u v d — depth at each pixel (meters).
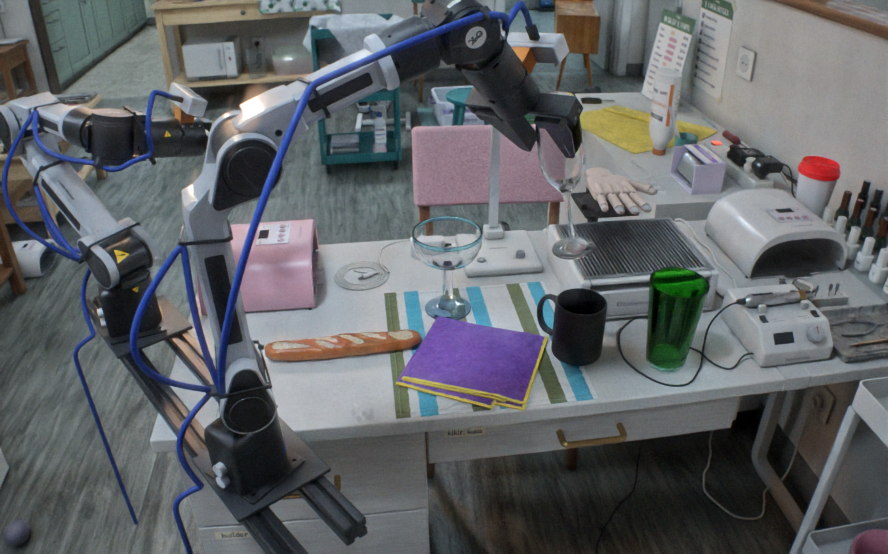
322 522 1.090
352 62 0.629
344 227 3.188
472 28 0.673
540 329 1.175
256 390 0.750
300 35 5.040
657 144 1.863
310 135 4.283
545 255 1.399
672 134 1.826
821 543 1.179
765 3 1.798
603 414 1.054
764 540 1.667
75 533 1.687
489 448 1.056
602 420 1.060
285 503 1.059
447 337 1.142
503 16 0.673
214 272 0.694
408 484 1.072
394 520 1.109
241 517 0.785
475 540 1.696
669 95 1.772
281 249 1.226
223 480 0.804
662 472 1.882
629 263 1.201
